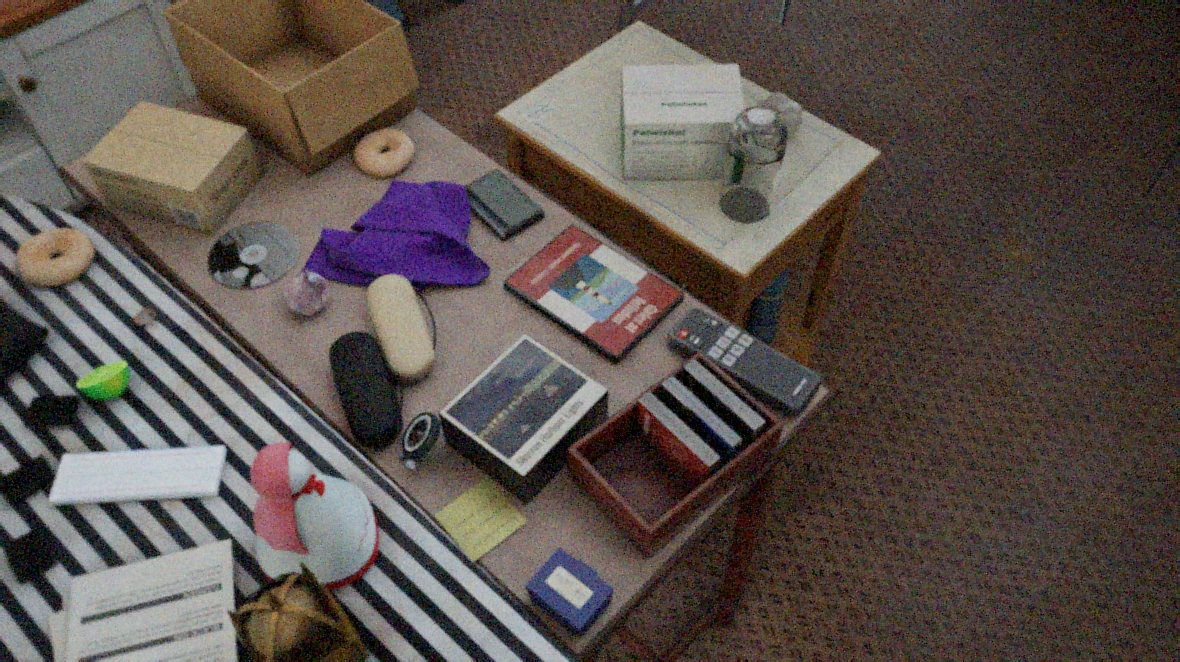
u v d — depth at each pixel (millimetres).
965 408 1991
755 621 1717
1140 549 1800
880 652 1683
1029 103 2581
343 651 826
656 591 1752
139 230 1319
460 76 2666
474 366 1176
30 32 1977
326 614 828
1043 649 1686
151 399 1081
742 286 1308
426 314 1227
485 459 1053
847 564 1782
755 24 2806
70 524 987
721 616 1676
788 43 2750
